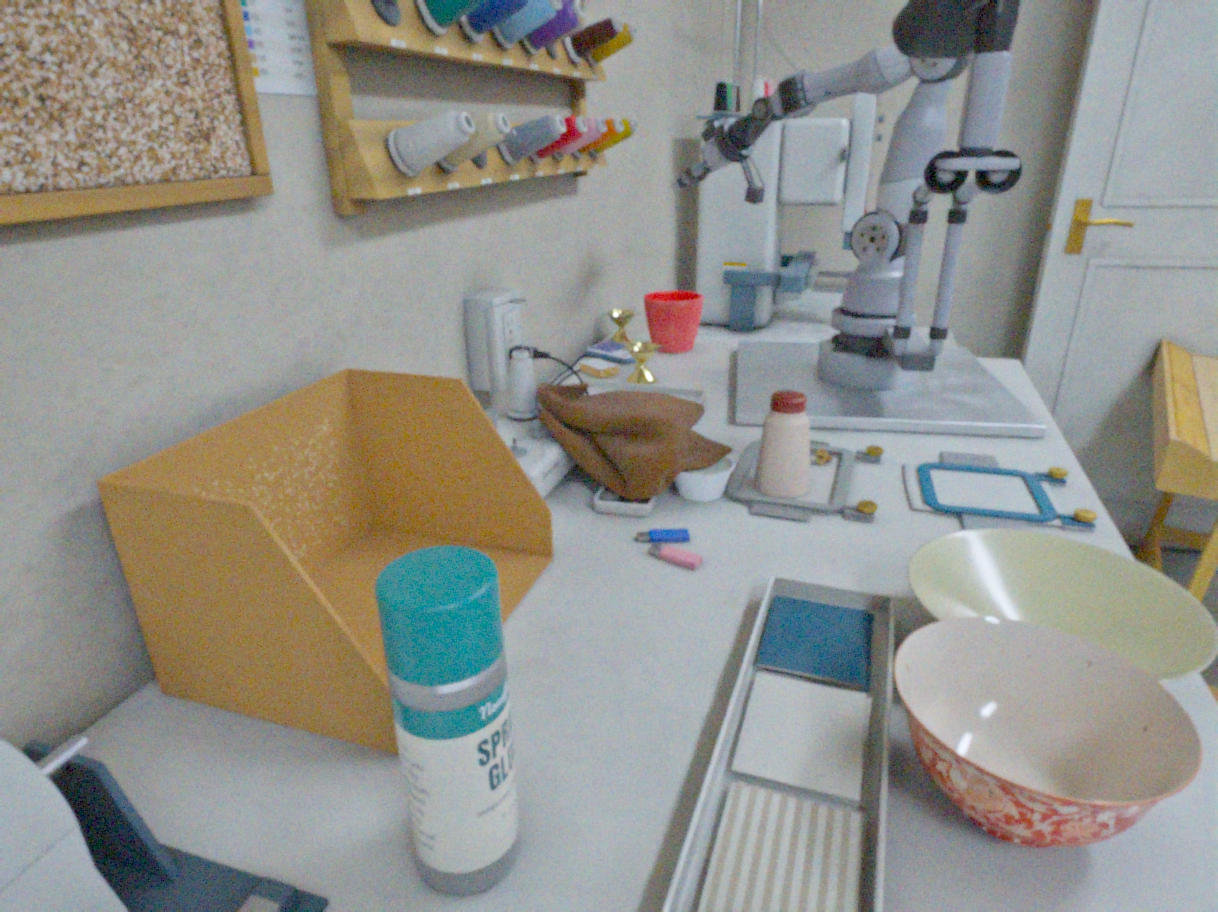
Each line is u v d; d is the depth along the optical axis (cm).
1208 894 39.6
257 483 61.0
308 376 69.5
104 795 39.3
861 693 53.4
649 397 88.2
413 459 71.9
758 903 38.3
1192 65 195.4
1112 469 239.2
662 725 51.4
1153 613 56.1
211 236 57.5
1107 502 243.2
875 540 74.0
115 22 47.4
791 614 61.1
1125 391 229.4
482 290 99.1
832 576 68.1
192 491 55.0
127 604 54.2
